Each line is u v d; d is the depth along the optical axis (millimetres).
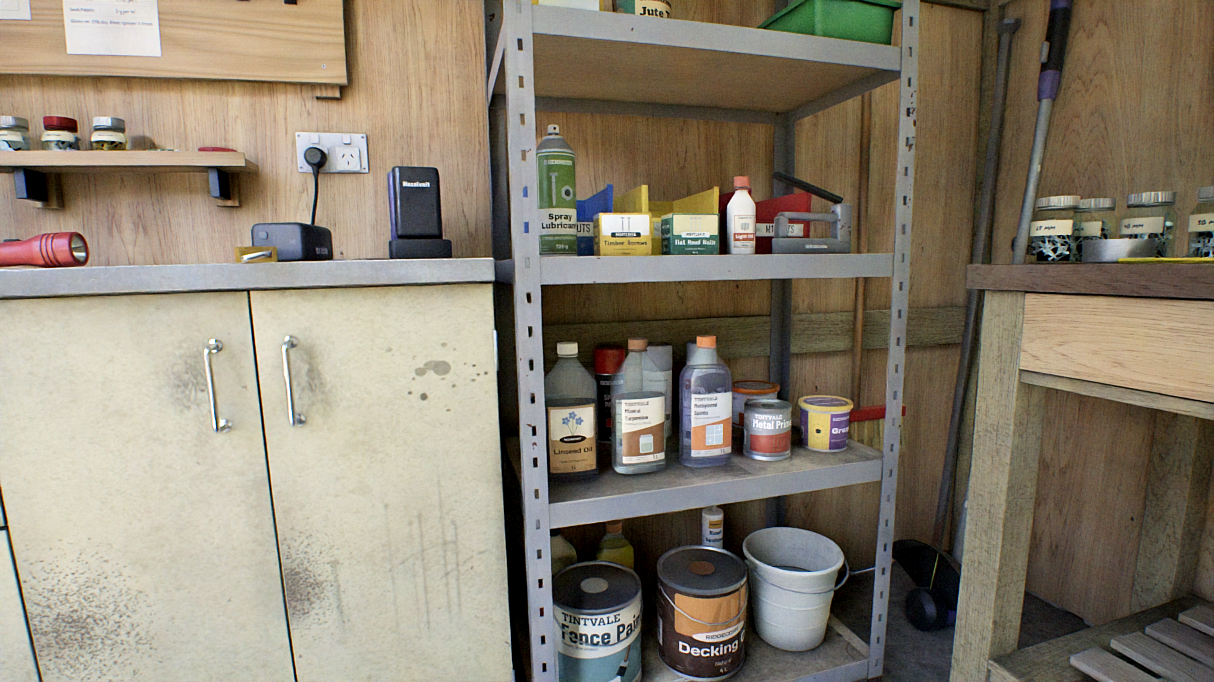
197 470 758
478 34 1146
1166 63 1107
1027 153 1413
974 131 1519
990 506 920
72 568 730
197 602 779
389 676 870
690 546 1212
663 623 1109
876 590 1092
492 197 1177
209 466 762
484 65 1158
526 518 874
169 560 763
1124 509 1240
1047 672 894
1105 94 1225
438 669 891
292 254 810
